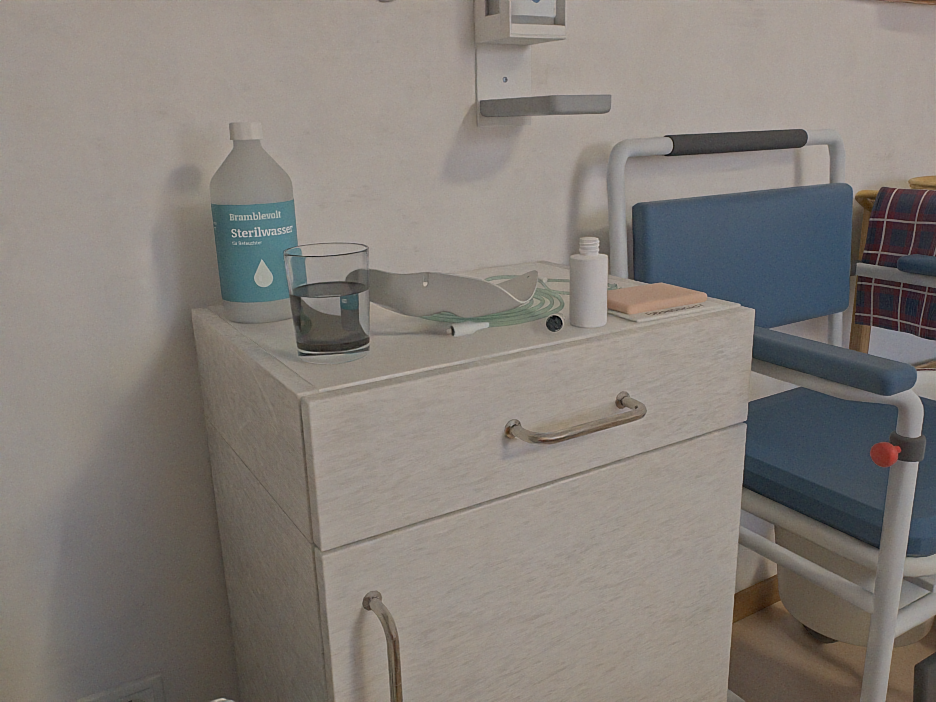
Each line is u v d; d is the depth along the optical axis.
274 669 0.844
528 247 1.155
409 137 1.019
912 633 1.091
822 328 1.568
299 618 0.718
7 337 0.832
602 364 0.743
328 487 0.620
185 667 1.020
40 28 0.787
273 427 0.685
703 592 0.902
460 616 0.721
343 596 0.650
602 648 0.833
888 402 0.798
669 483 0.830
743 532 1.016
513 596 0.750
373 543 0.654
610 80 1.165
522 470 0.721
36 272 0.833
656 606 0.864
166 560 0.976
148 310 0.900
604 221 1.218
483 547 0.717
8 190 0.804
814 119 1.418
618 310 0.819
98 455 0.906
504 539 0.728
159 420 0.933
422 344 0.737
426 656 0.710
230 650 1.049
